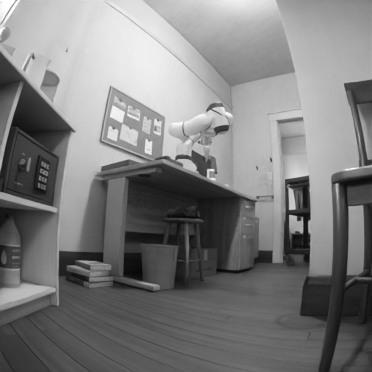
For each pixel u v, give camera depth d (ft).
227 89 13.163
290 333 2.278
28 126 2.977
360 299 2.455
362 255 2.623
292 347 1.904
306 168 18.789
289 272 7.278
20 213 2.977
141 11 7.495
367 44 2.821
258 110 12.360
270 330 2.444
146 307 3.371
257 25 8.621
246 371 1.546
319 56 3.332
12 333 1.619
